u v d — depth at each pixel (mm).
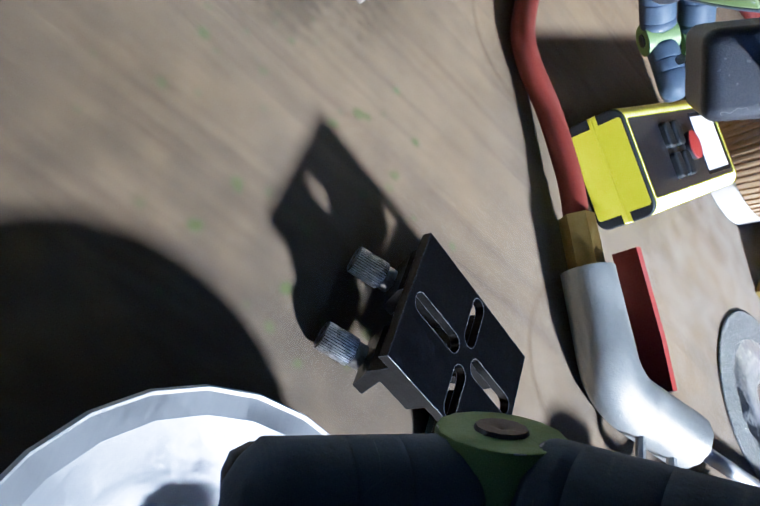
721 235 466
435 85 304
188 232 207
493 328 251
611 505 76
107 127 198
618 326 305
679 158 367
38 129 186
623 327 306
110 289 187
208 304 205
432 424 247
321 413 221
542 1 388
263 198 228
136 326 189
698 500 74
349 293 241
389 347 207
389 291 241
